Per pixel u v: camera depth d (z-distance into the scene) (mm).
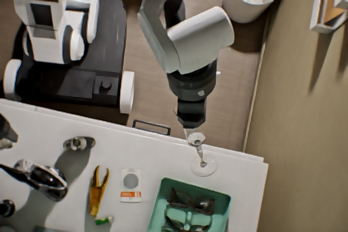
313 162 1231
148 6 693
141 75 2286
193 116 858
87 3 1989
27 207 1293
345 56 1172
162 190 1311
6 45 2282
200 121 858
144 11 696
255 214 1315
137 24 2326
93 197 1282
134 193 1310
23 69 2051
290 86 1637
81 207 1299
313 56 1443
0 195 1295
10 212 1280
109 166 1320
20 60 2139
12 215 1288
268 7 2361
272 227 1472
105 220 1282
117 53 2124
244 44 2332
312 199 1178
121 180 1314
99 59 2116
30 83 2043
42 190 1079
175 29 698
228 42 716
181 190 1313
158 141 1337
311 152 1265
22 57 2276
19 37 2291
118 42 2132
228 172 1331
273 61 2010
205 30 694
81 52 1745
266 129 1856
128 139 1334
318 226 1100
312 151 1258
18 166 1115
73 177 1311
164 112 2262
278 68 1885
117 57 2121
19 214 1289
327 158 1139
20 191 1299
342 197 1003
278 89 1805
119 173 1318
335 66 1228
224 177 1328
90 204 1280
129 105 2090
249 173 1333
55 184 1192
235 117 2272
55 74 2075
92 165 1318
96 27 2139
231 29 703
